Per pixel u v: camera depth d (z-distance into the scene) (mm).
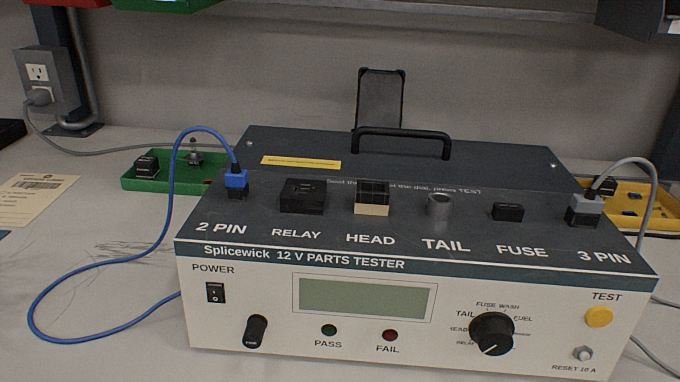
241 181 420
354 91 888
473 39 828
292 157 525
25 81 796
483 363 423
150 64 885
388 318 402
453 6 719
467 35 826
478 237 400
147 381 409
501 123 903
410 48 843
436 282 379
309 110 913
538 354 413
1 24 864
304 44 850
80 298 495
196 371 421
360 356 428
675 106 831
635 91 858
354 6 727
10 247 566
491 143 596
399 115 746
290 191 423
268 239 381
